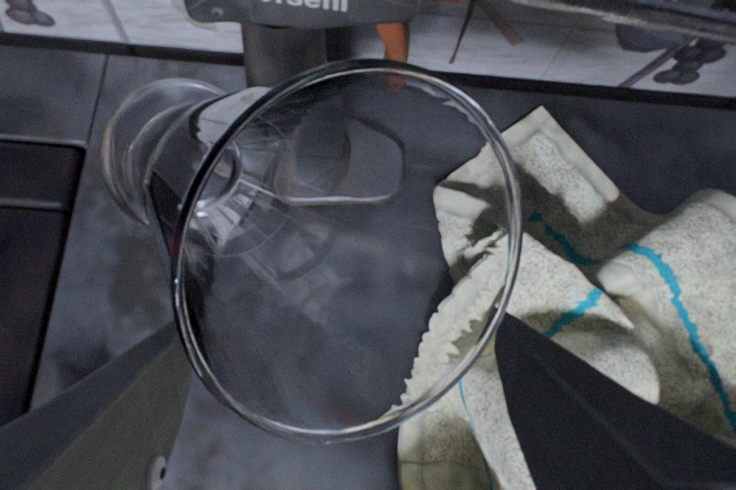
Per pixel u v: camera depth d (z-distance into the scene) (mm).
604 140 341
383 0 178
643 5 185
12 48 332
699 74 357
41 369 282
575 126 343
